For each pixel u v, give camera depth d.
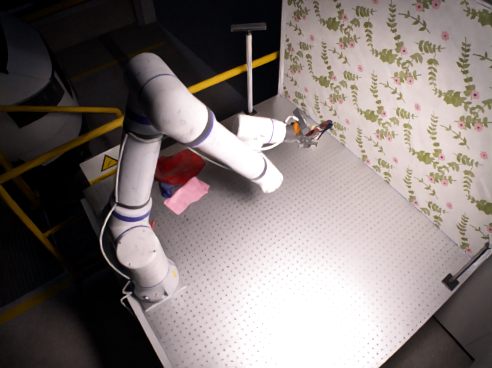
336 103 1.791
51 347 2.017
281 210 1.657
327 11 1.525
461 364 1.899
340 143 1.918
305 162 1.837
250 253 1.523
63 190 3.550
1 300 2.210
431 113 1.323
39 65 2.785
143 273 1.209
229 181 1.770
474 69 1.083
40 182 3.086
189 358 1.255
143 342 2.050
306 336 1.298
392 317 1.328
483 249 1.164
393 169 1.660
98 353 2.004
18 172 1.558
